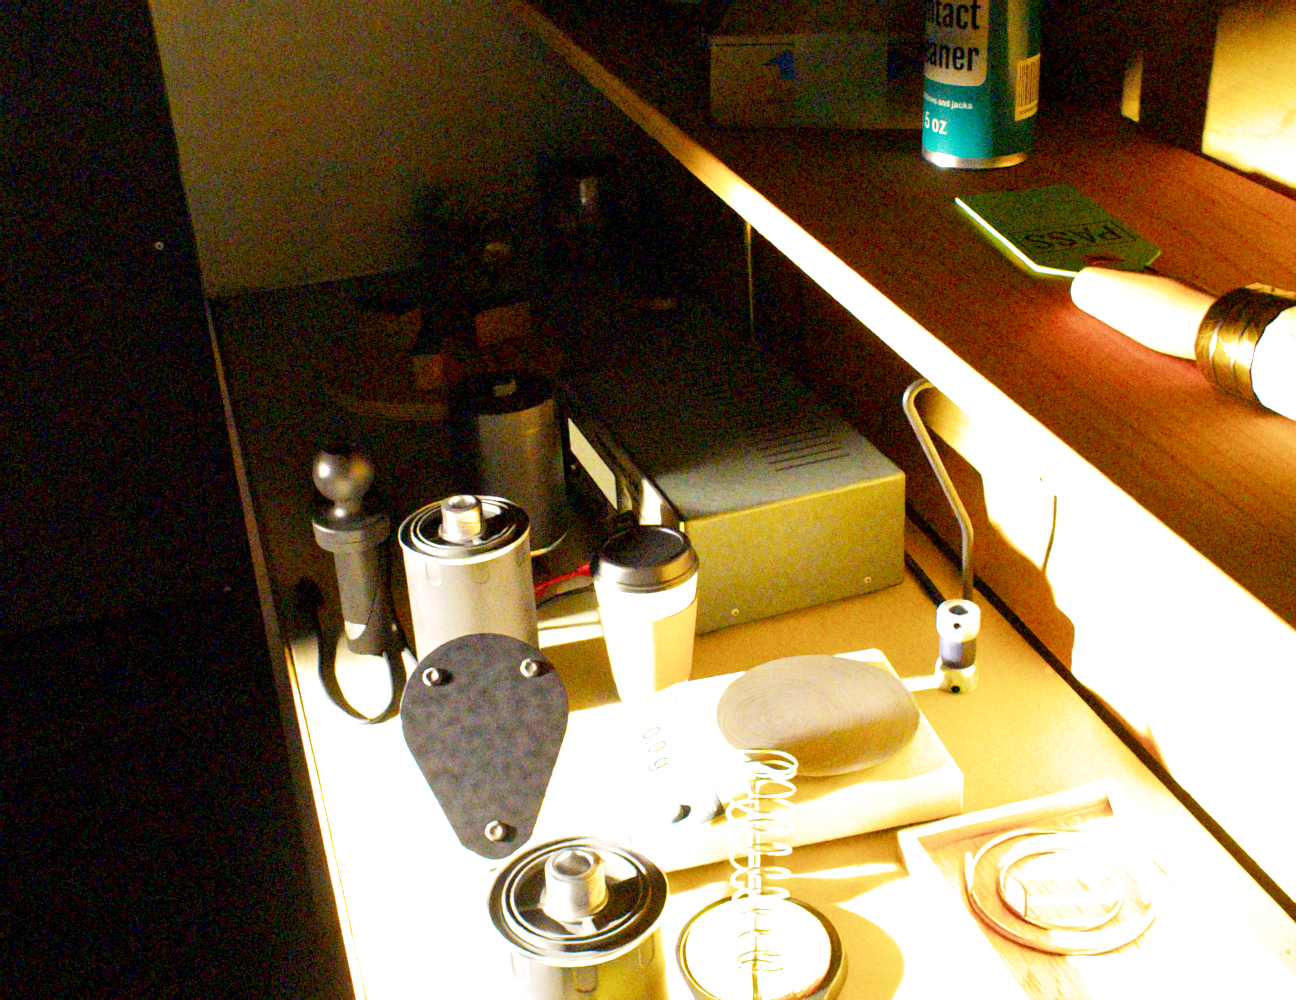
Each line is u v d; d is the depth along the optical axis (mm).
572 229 1742
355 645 1132
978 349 646
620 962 716
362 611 1119
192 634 1885
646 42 1104
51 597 1839
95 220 1687
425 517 1048
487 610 1024
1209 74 823
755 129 919
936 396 1193
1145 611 972
